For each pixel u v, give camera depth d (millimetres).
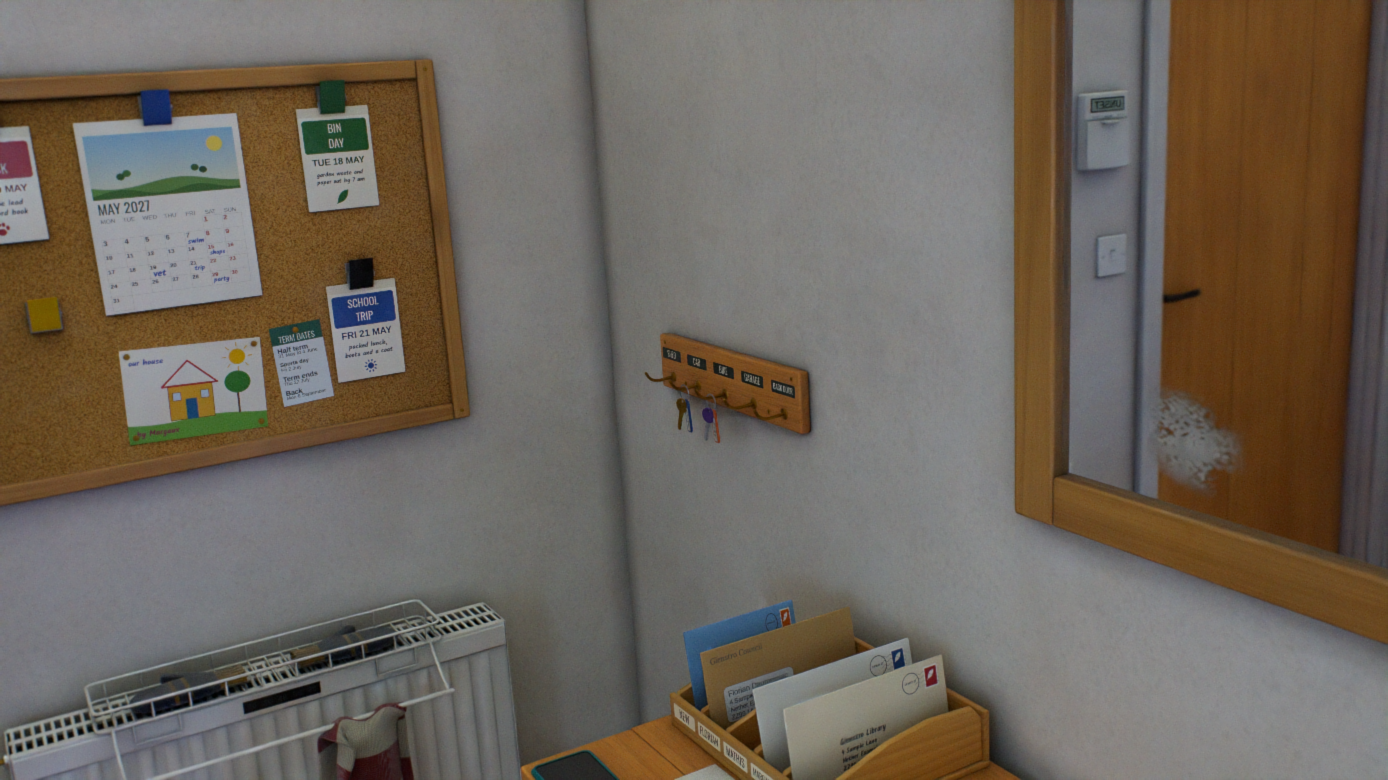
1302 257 1028
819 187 1595
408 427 2012
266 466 1930
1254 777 1173
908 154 1439
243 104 1809
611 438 2226
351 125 1888
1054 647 1372
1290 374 1056
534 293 2104
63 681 1836
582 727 2299
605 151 2086
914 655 1592
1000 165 1318
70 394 1760
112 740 1754
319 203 1884
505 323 2087
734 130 1741
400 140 1931
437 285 2000
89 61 1716
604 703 2314
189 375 1835
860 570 1662
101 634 1851
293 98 1842
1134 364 1195
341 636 1951
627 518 2257
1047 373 1275
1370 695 1057
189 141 1779
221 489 1902
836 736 1403
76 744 1731
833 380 1641
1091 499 1253
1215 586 1174
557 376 2152
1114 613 1288
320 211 1889
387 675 1943
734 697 1537
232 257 1835
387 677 1944
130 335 1786
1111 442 1236
